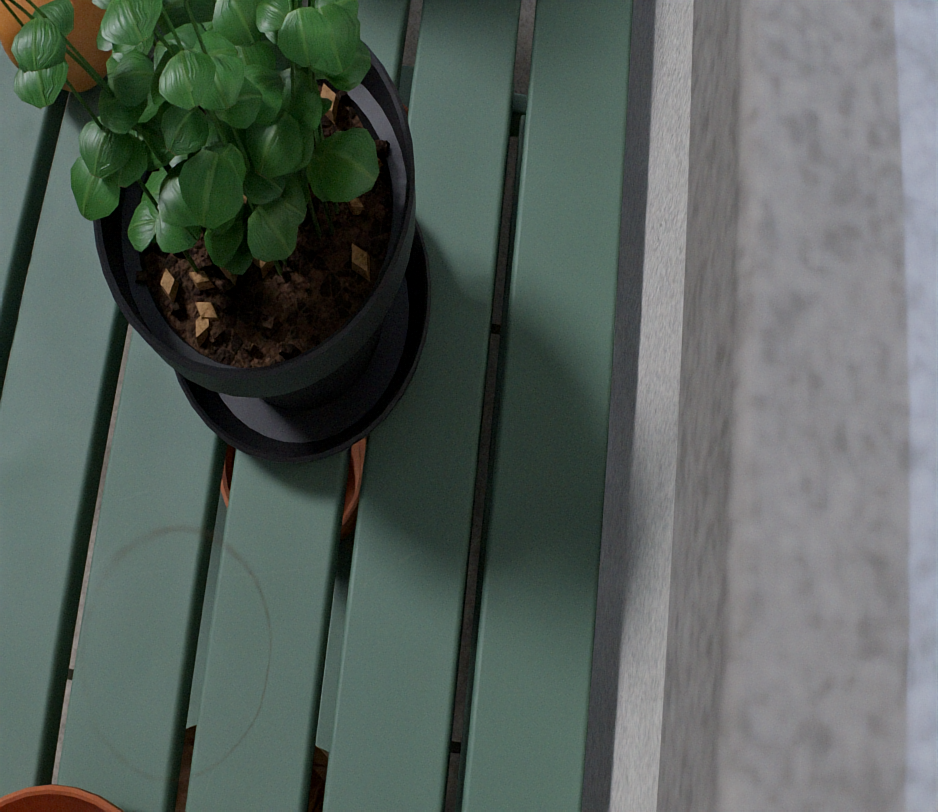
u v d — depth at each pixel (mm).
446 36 467
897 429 142
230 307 329
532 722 392
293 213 283
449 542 409
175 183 274
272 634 398
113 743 386
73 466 413
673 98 420
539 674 396
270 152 254
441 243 441
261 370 300
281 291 332
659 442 380
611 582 471
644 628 372
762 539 137
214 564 761
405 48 1285
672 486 345
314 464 415
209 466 414
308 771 389
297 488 413
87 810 369
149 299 329
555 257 440
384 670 395
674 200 396
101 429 424
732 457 143
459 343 430
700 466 163
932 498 139
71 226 440
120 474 412
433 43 466
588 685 396
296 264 332
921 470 140
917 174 152
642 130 512
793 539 137
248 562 405
